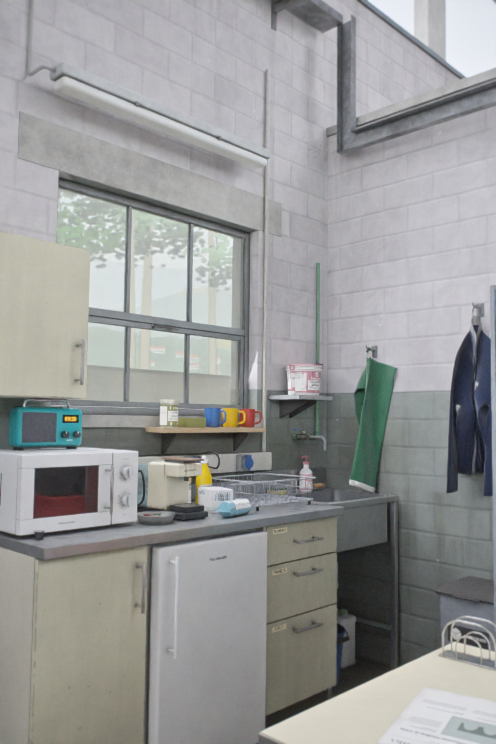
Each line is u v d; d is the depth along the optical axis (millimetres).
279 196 3800
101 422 2888
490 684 1444
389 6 4960
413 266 3678
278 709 2801
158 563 2354
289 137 3883
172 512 2612
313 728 1228
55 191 2797
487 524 3307
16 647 2123
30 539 2186
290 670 2863
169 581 2373
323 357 4024
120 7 3071
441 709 1312
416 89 4930
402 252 3731
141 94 3136
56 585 2109
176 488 2729
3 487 2265
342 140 3981
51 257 2456
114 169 3006
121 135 3046
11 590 2166
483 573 3306
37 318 2407
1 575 2218
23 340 2366
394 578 3577
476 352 3325
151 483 2750
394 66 4727
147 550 2361
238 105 3594
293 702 2868
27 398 2499
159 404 3215
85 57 2927
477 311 3402
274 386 3705
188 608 2429
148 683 2370
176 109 3284
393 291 3756
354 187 3983
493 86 3346
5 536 2235
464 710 1308
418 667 1539
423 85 5005
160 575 2349
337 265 4036
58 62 2832
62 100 2838
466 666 1549
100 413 2978
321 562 3040
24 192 2698
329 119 4163
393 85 4707
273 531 2822
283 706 2823
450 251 3531
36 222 2730
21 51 2714
